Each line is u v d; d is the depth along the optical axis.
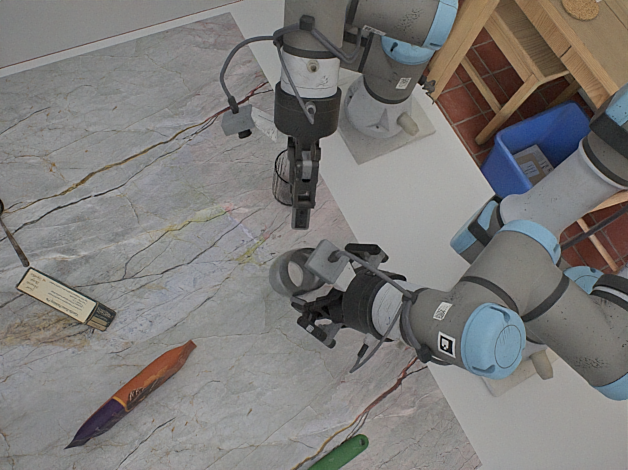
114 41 0.893
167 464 0.660
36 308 0.708
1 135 0.795
